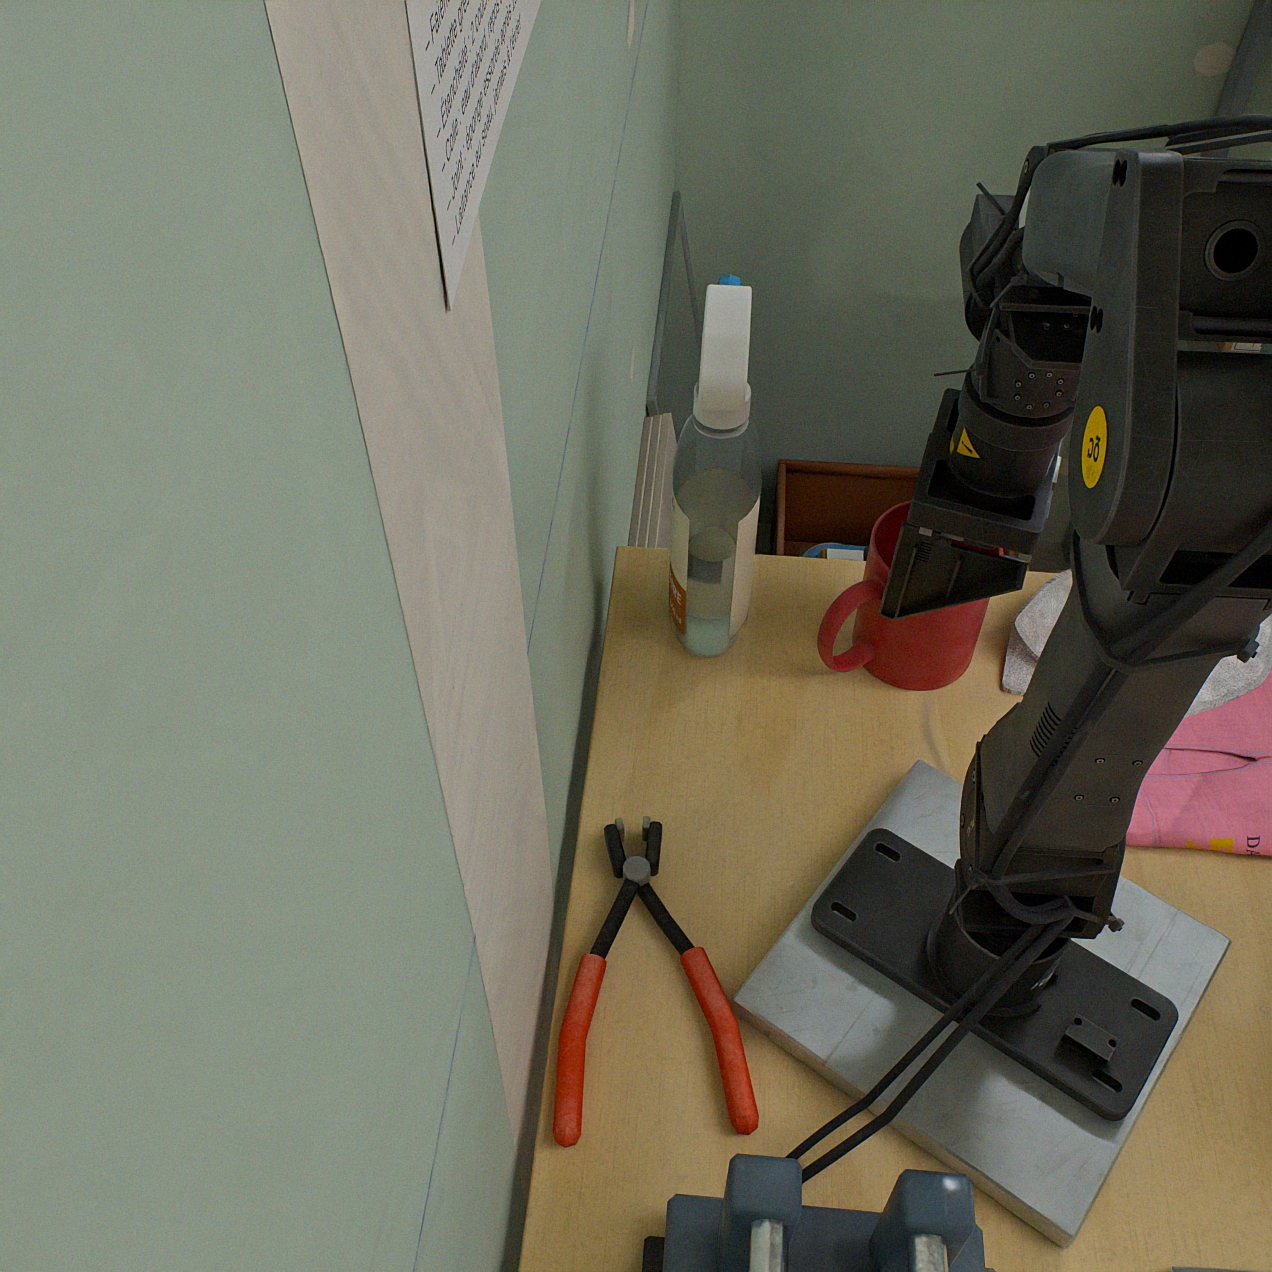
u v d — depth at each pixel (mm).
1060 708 510
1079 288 536
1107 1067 663
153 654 193
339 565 286
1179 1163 660
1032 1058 666
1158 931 724
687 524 786
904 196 1620
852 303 1744
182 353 197
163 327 189
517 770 578
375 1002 346
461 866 459
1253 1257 631
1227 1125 673
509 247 474
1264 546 396
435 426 368
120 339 176
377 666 325
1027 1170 640
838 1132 671
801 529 2011
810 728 837
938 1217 523
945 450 745
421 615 368
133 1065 196
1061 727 487
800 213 1650
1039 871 609
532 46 495
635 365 1156
